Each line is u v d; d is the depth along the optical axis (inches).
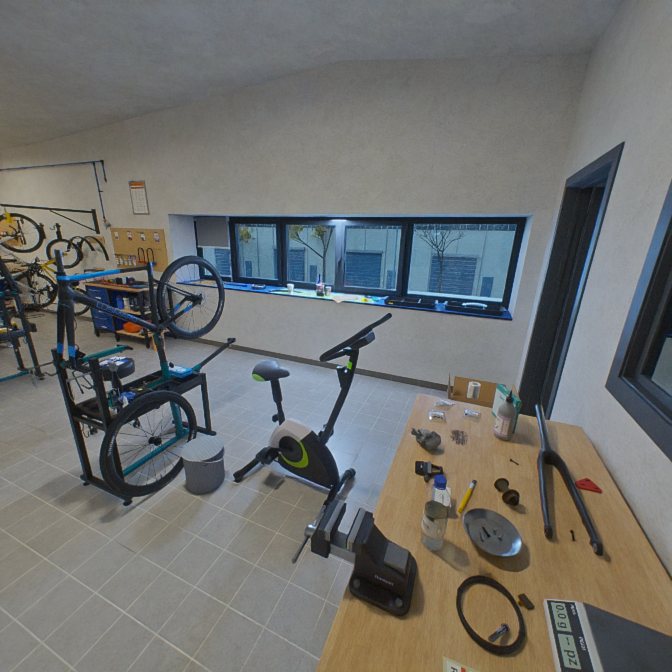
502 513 38.17
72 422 78.65
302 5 94.96
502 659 25.03
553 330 108.33
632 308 48.09
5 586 61.15
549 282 105.06
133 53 115.63
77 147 193.10
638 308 46.45
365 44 110.09
